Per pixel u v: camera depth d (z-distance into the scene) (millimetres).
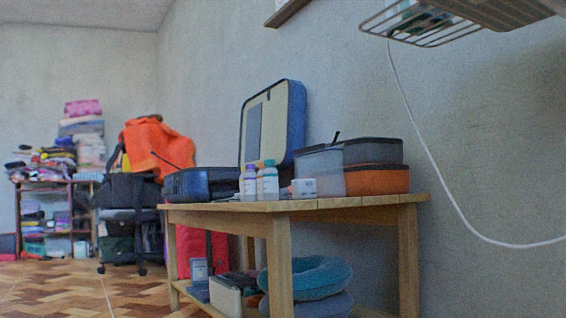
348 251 1379
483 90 903
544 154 765
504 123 855
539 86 770
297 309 999
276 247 832
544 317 745
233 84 2337
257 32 2045
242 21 2228
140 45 4509
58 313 1620
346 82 1388
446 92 1006
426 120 1070
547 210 758
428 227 1063
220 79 2540
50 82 3971
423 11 695
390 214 1091
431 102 1053
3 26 3719
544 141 765
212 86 2682
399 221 1048
